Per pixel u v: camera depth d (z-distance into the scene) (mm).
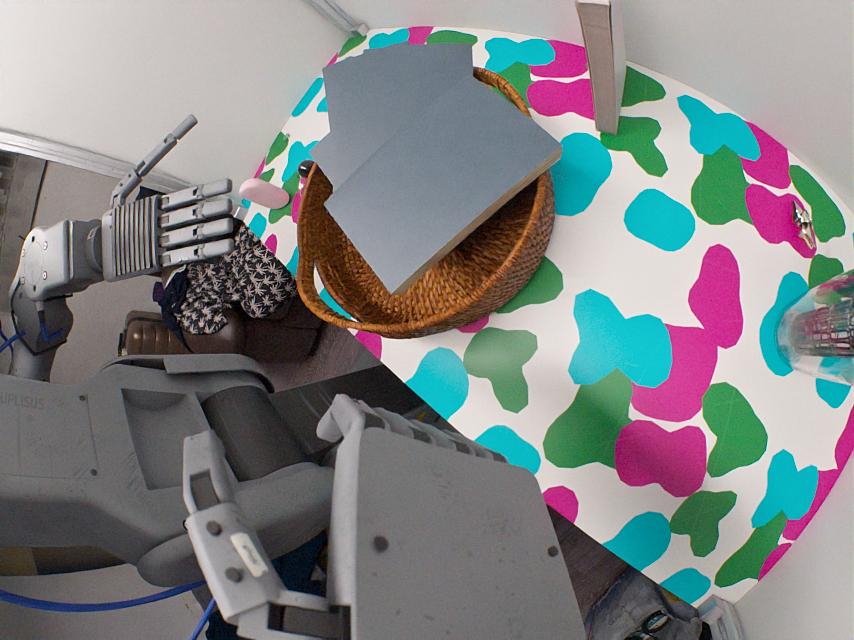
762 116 171
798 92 93
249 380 352
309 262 370
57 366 899
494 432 337
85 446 126
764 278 205
